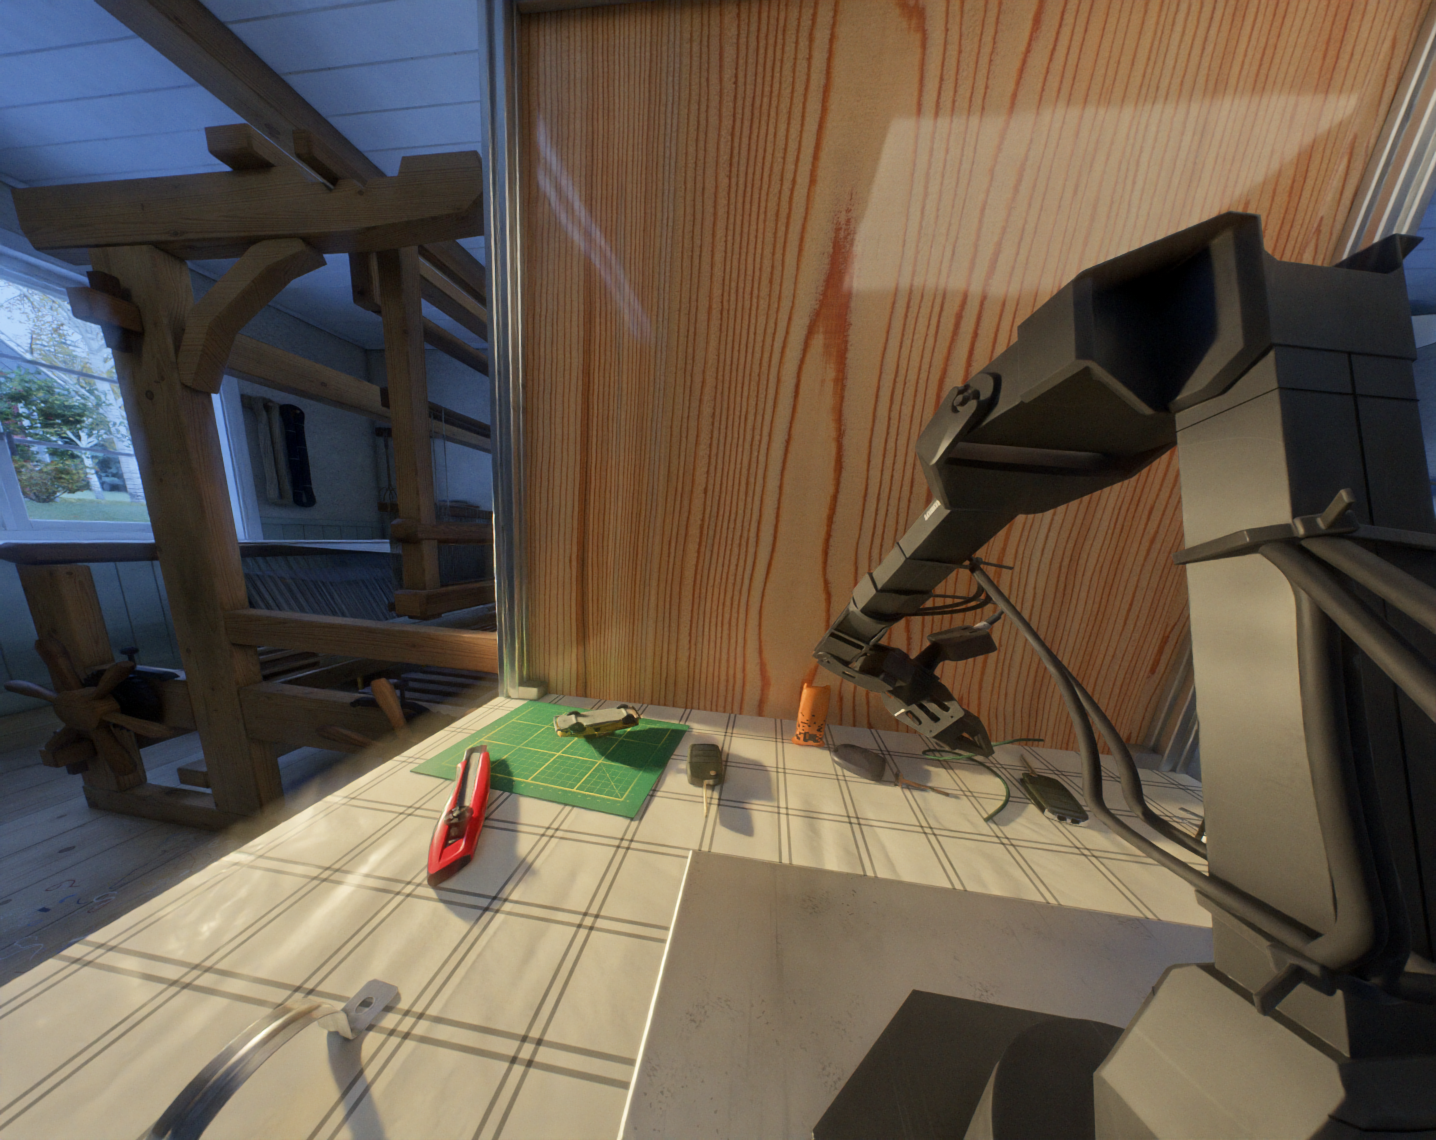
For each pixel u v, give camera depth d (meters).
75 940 0.695
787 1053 0.184
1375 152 0.350
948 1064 0.178
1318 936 0.082
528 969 0.220
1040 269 0.401
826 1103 0.168
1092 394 0.131
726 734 0.494
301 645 0.780
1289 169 0.362
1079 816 0.362
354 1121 0.161
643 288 0.452
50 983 0.201
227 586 0.795
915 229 0.407
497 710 0.523
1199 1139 0.079
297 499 2.093
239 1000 0.199
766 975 0.217
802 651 0.520
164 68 0.933
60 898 0.767
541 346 0.480
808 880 0.279
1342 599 0.073
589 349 0.474
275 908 0.246
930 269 0.413
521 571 0.536
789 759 0.446
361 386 1.023
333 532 2.349
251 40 0.867
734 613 0.521
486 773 0.372
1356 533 0.084
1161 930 0.256
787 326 0.441
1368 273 0.101
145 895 0.782
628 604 0.538
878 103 0.390
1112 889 0.296
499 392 0.474
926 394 0.438
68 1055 0.176
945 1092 0.169
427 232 0.600
